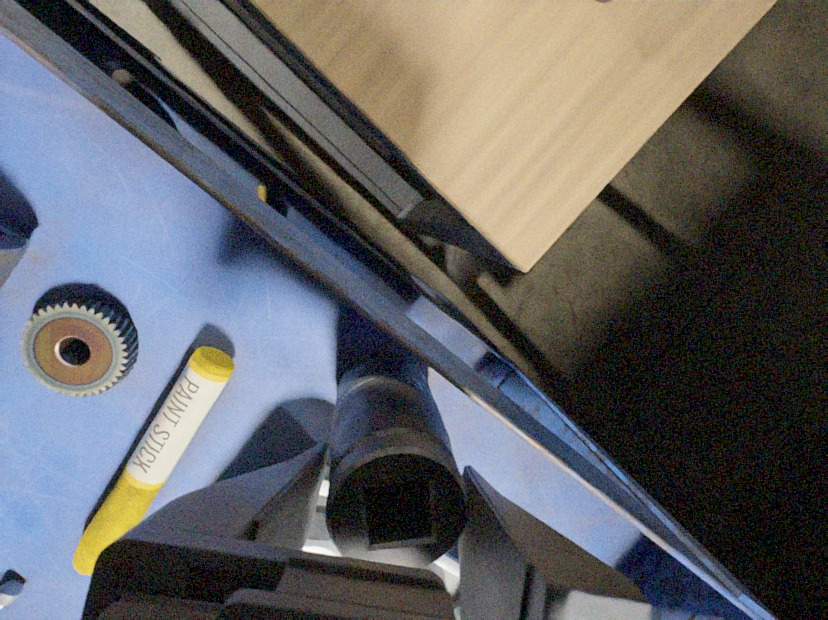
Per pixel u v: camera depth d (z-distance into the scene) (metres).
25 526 0.212
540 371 1.138
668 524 0.239
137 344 0.200
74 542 0.217
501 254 0.278
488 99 0.241
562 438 0.397
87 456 0.208
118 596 0.076
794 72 1.054
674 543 0.208
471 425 0.230
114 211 0.188
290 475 0.118
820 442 1.296
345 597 0.071
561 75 0.243
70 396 0.202
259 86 0.797
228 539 0.080
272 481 0.111
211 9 0.752
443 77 0.236
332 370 0.214
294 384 0.214
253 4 0.219
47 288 0.191
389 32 0.228
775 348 1.211
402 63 0.232
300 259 0.147
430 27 0.230
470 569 0.129
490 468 0.237
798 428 1.277
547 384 1.149
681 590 0.241
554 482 0.244
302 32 0.223
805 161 1.105
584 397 1.170
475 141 0.245
